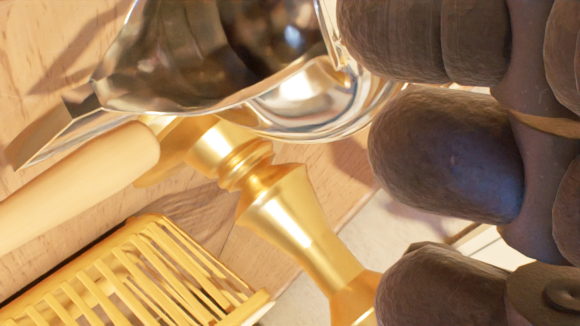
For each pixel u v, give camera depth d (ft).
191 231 2.319
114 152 0.916
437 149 0.362
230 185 1.307
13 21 0.753
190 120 1.223
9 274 1.412
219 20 0.839
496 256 1.649
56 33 0.831
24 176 1.090
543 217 0.354
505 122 0.357
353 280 1.274
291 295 3.021
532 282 0.379
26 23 0.772
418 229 1.896
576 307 0.364
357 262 1.294
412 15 0.316
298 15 0.892
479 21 0.307
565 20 0.284
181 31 0.811
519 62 0.309
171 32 0.805
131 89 0.756
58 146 0.835
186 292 1.584
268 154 1.305
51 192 0.878
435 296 0.380
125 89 0.754
